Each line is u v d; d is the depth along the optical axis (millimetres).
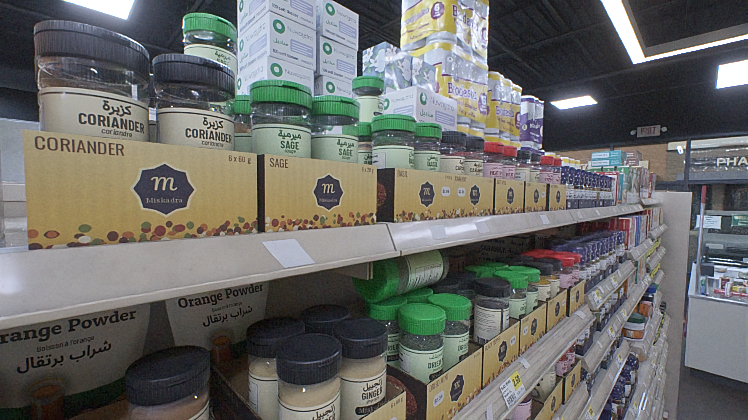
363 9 4073
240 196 243
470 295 555
